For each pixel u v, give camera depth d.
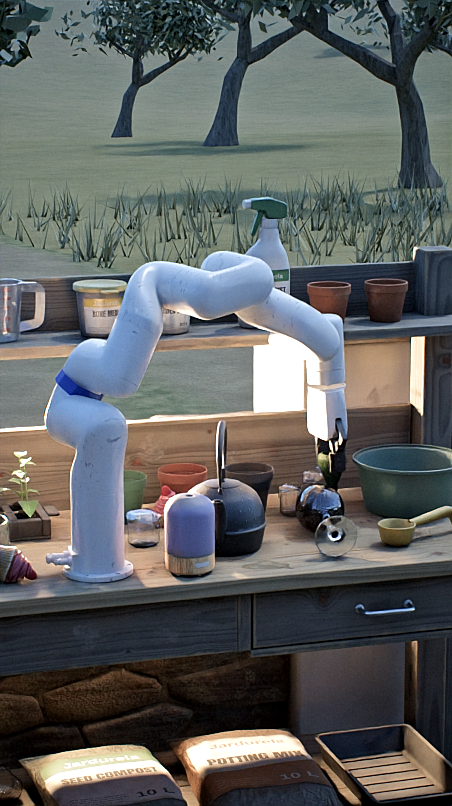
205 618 3.204
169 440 3.705
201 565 3.171
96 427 3.093
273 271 3.576
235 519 3.277
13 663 3.118
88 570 3.160
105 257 13.325
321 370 3.499
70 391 3.194
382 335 3.607
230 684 3.985
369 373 3.878
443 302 3.762
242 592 3.176
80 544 3.157
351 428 3.816
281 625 3.249
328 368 3.497
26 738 3.875
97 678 3.905
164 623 3.183
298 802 3.437
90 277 3.586
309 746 3.877
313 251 14.205
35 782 3.572
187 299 3.136
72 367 3.195
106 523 3.143
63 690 3.886
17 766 3.884
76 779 3.496
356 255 13.470
